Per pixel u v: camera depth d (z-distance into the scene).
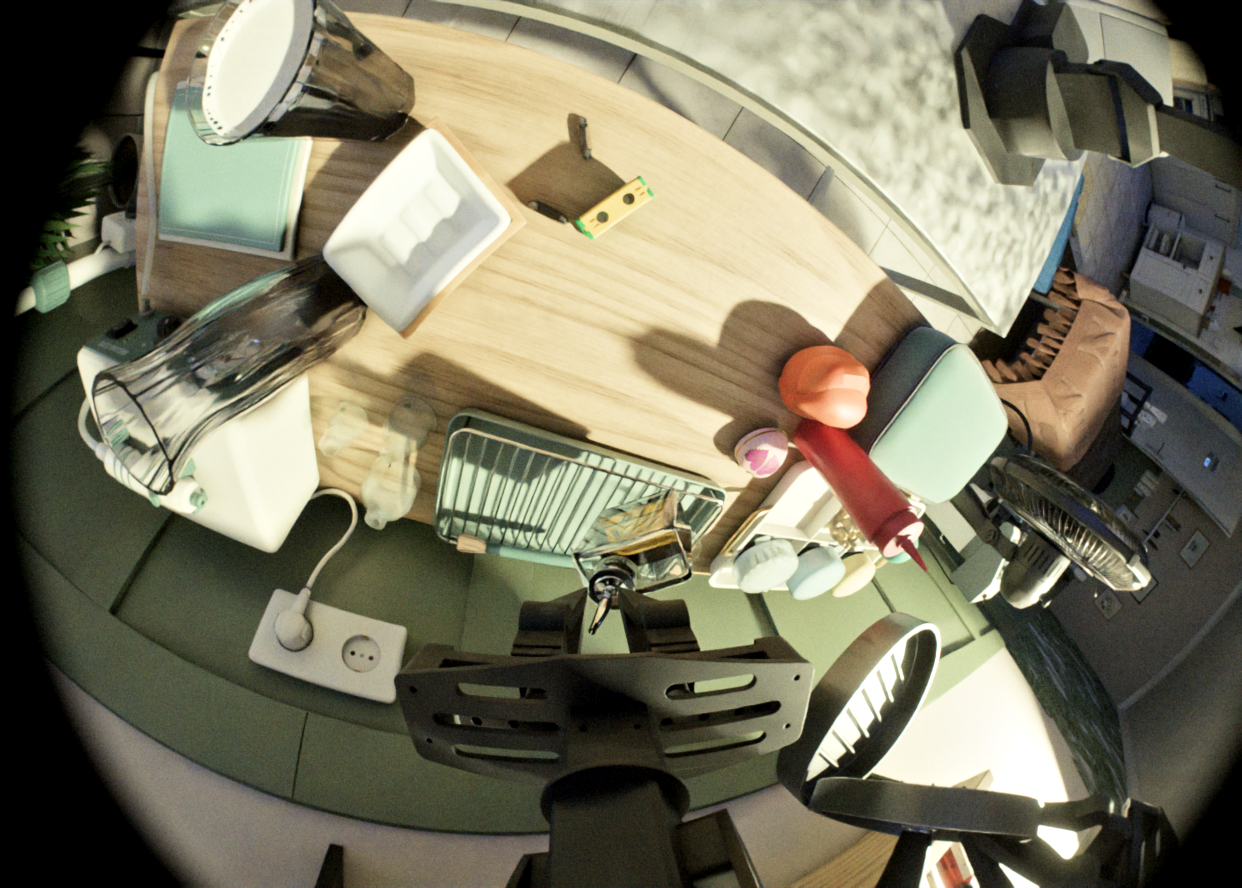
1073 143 0.145
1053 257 0.833
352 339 0.235
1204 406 1.017
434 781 0.187
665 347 0.309
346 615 0.249
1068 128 0.136
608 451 0.348
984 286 0.328
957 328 1.343
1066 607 2.126
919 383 0.307
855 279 0.300
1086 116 0.108
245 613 0.187
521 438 0.328
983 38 0.135
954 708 0.537
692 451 0.384
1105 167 0.810
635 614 0.161
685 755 0.104
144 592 0.106
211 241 0.130
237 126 0.053
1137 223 1.049
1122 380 0.969
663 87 0.687
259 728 0.125
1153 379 1.574
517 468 0.347
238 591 0.194
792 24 0.155
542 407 0.317
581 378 0.309
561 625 0.135
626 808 0.057
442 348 0.264
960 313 0.449
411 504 0.348
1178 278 0.813
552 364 0.296
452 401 0.293
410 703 0.087
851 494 0.305
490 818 0.184
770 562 0.453
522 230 0.228
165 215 0.087
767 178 0.236
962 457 0.393
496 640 0.333
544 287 0.257
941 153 0.227
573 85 0.172
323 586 0.267
